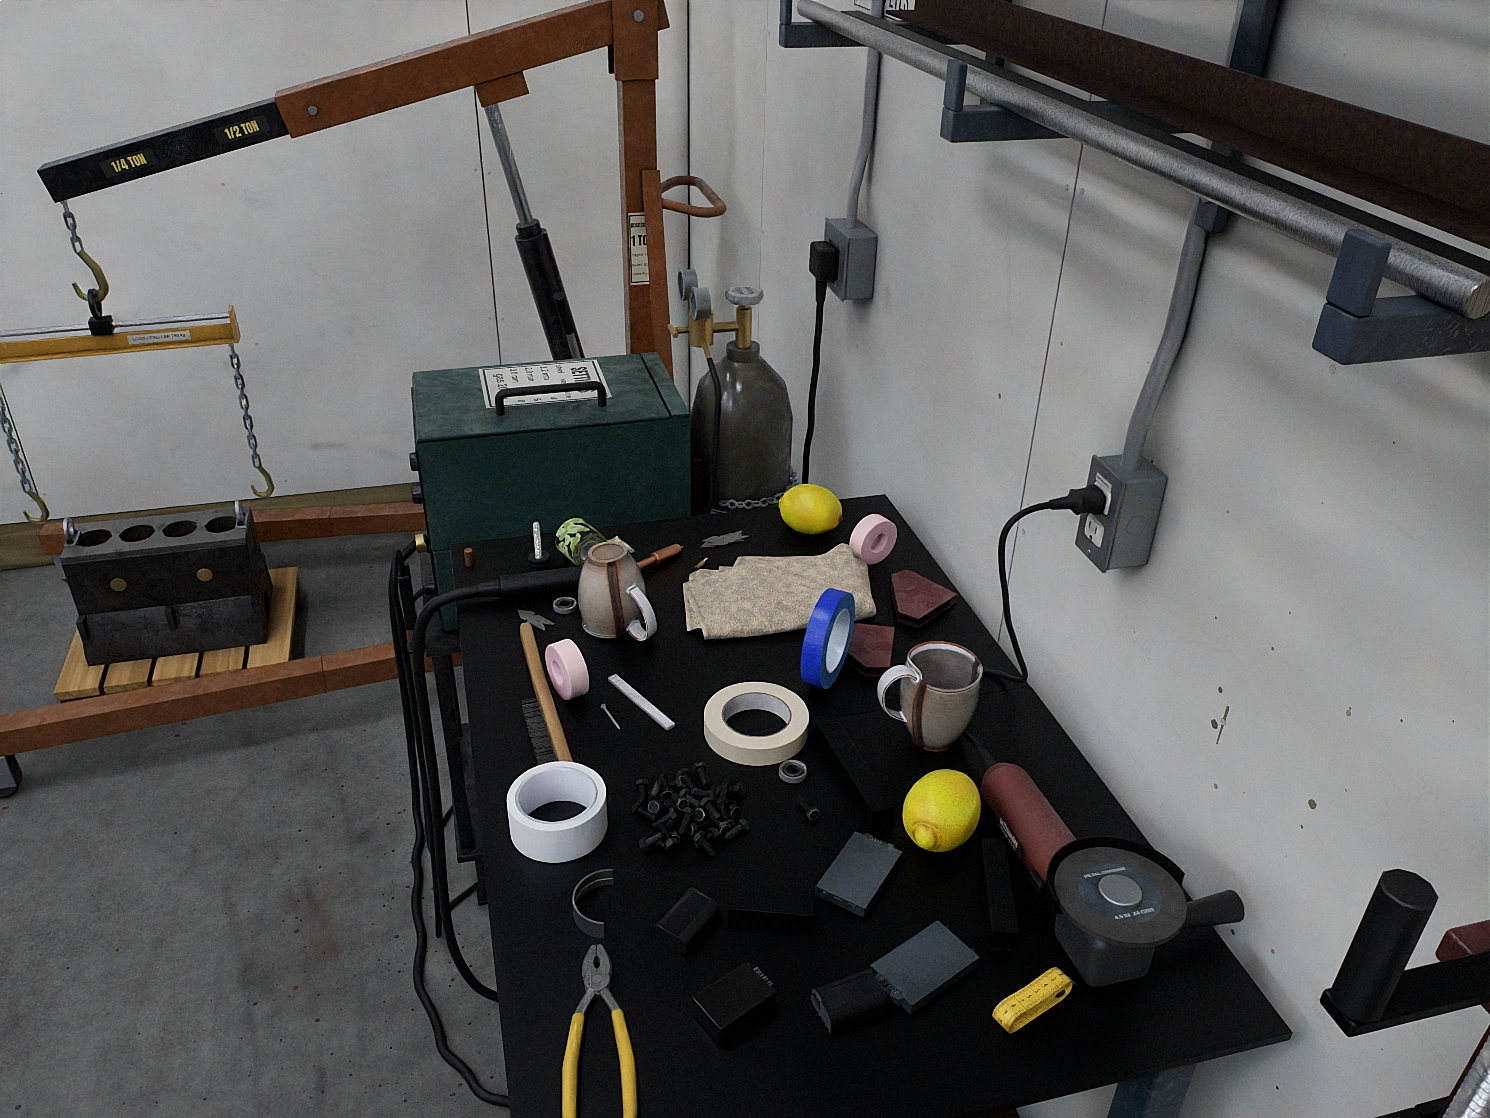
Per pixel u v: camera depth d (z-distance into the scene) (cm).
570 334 245.4
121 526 267.9
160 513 318.8
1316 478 97.4
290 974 208.3
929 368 171.8
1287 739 104.9
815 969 107.5
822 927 111.6
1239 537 108.0
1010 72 105.3
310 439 318.6
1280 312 99.2
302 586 312.6
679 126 300.6
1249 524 106.4
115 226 278.9
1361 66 87.7
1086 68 105.7
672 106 297.6
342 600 307.4
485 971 209.7
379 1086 190.3
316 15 266.9
